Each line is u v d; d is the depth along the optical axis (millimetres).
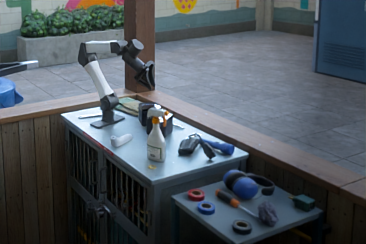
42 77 7159
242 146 2037
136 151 2028
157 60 8030
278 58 7857
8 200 2563
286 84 6332
